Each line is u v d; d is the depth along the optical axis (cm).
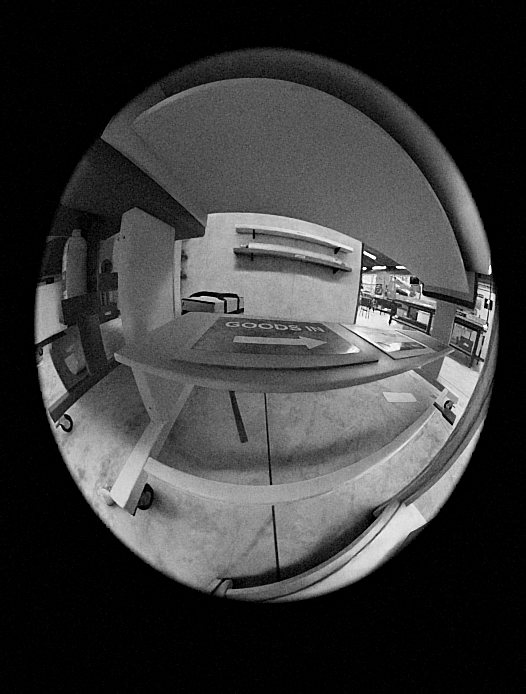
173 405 34.5
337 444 39.6
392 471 20.6
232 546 9.8
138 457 15.3
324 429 47.4
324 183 21.1
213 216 145.4
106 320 119.0
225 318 40.9
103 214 9.1
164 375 15.2
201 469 28.4
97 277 19.8
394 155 6.1
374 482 20.7
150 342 20.8
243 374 17.5
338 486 18.0
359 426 45.3
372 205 21.2
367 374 18.0
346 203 25.4
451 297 29.2
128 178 7.2
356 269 174.2
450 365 67.9
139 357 15.6
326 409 58.1
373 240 39.0
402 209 15.7
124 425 27.6
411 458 20.0
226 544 10.0
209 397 60.0
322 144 11.3
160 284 28.6
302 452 38.5
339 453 35.8
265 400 64.3
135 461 13.9
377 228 29.9
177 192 20.6
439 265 22.3
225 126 9.1
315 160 15.3
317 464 33.4
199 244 153.4
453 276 18.5
